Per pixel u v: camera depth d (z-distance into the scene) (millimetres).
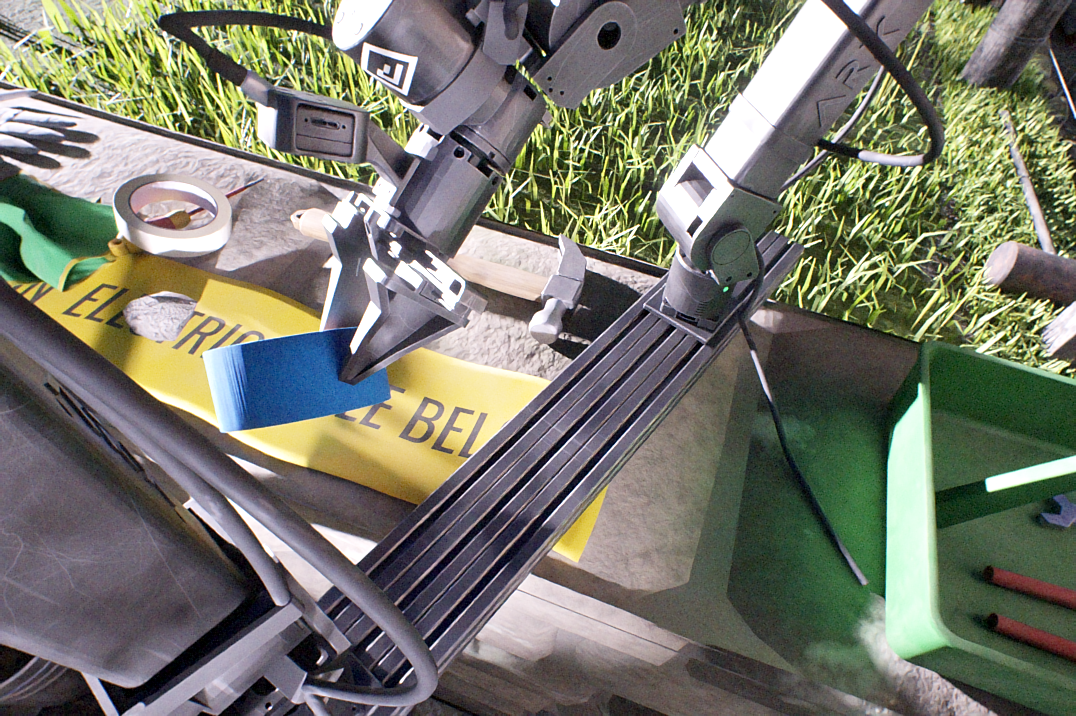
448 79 287
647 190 1367
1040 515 470
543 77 294
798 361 573
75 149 710
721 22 1973
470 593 392
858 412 536
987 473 498
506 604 478
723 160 422
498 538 411
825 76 364
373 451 481
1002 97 1814
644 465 490
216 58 252
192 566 191
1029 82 1848
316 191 689
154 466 580
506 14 266
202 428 501
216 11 259
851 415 534
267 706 279
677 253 507
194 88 1459
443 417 505
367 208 346
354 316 385
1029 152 1574
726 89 1691
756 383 566
